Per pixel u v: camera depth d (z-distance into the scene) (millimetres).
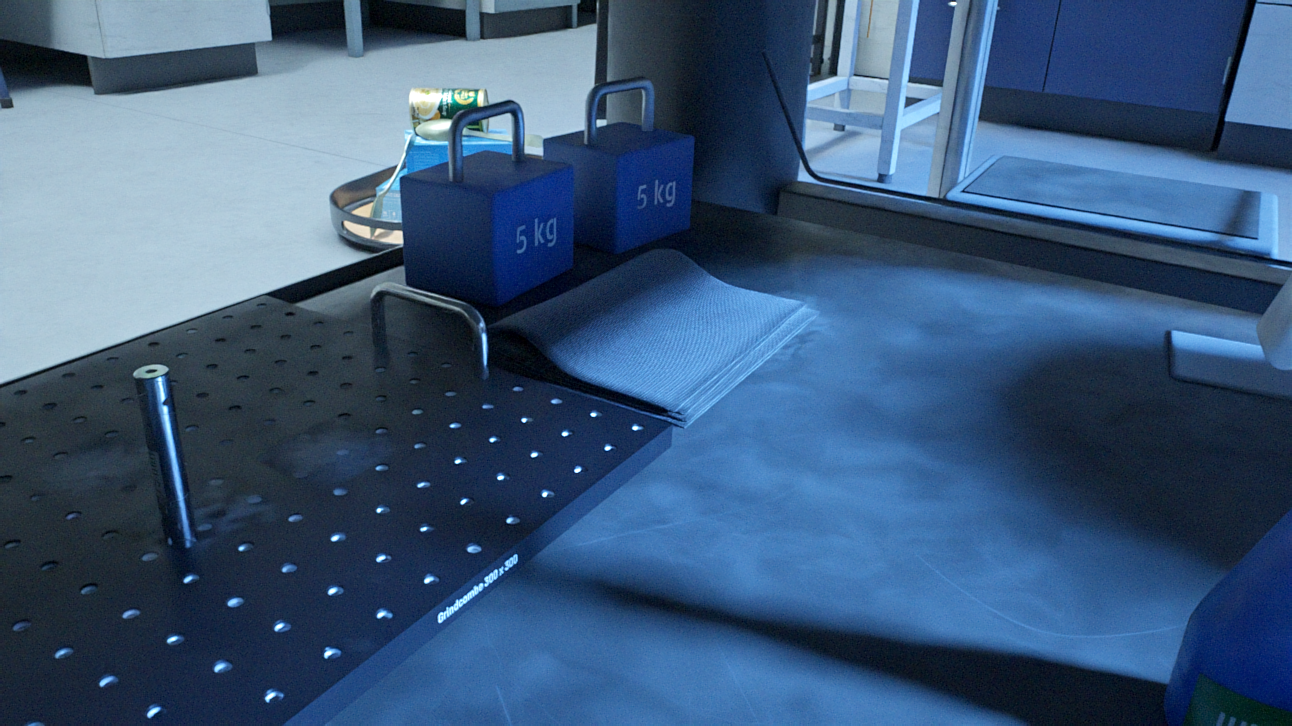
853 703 366
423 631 375
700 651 389
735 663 383
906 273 793
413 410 519
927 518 478
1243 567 334
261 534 415
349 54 3367
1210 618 338
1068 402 596
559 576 428
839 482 505
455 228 687
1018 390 608
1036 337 684
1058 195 1174
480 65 3310
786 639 397
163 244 1606
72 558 396
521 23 4018
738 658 386
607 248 808
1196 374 634
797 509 481
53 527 415
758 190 1007
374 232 1617
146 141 2215
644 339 636
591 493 459
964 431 559
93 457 465
